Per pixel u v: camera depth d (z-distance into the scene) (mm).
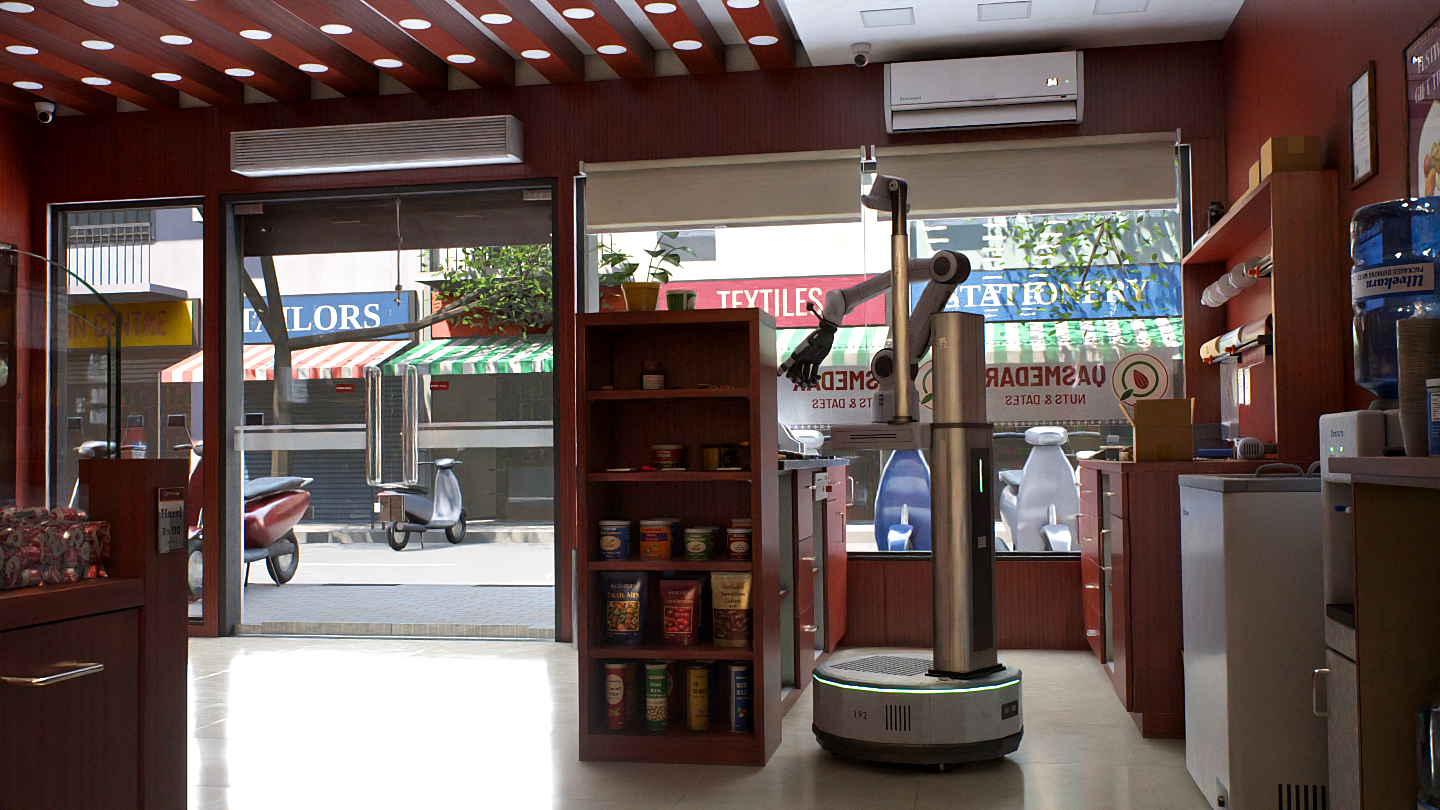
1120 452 5497
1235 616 3094
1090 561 5813
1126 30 6188
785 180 6691
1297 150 4428
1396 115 3721
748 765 4056
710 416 4457
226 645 6881
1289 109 4997
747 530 4169
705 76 6801
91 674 1610
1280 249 4358
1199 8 5893
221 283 7283
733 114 6768
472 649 6631
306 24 6384
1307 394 4329
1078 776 3880
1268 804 3066
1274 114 5252
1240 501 3097
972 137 6542
